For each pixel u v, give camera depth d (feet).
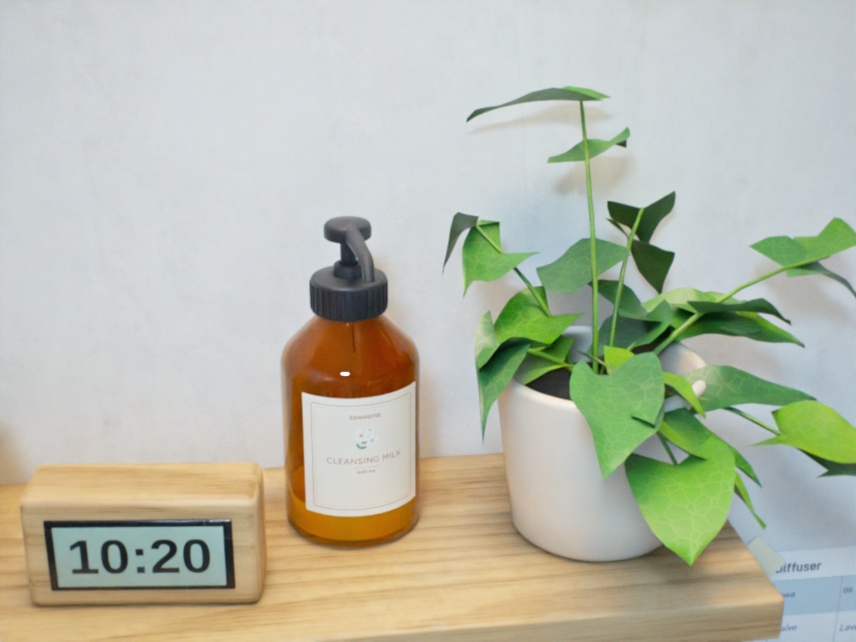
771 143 2.329
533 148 2.269
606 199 2.323
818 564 2.681
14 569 2.100
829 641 2.758
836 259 2.432
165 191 2.205
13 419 2.317
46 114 2.130
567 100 2.143
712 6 2.221
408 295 2.337
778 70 2.280
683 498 1.791
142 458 2.380
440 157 2.251
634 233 2.238
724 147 2.319
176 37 2.114
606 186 2.314
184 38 2.116
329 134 2.209
